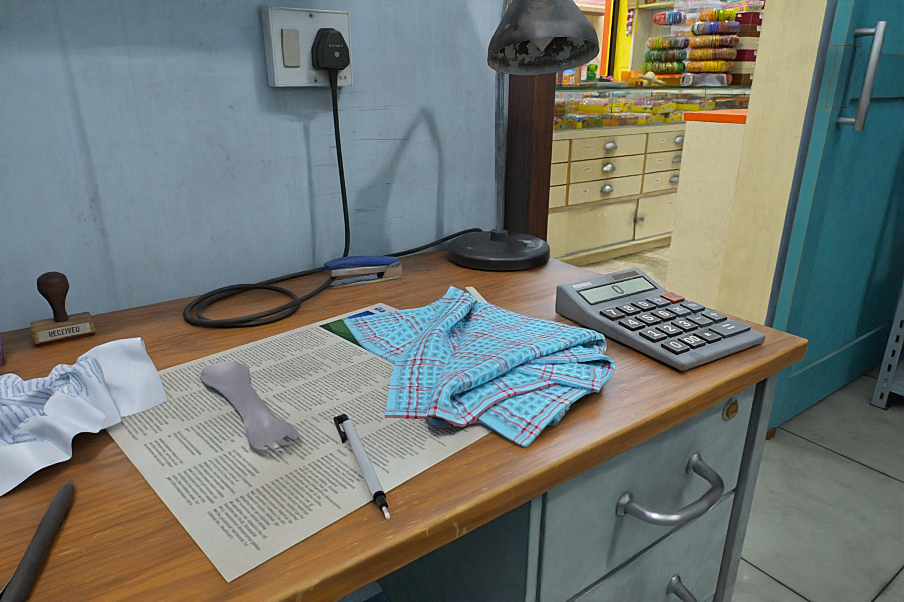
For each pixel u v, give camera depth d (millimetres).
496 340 528
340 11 729
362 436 440
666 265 3427
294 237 806
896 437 1781
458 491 383
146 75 654
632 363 555
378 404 484
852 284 1876
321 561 327
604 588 539
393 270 781
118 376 473
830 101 1453
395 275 785
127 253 693
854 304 1933
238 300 713
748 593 1241
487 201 984
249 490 383
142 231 695
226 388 502
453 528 367
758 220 1655
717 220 1860
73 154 636
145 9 637
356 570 330
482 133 940
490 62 669
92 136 641
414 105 856
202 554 332
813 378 1873
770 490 1552
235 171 737
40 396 457
